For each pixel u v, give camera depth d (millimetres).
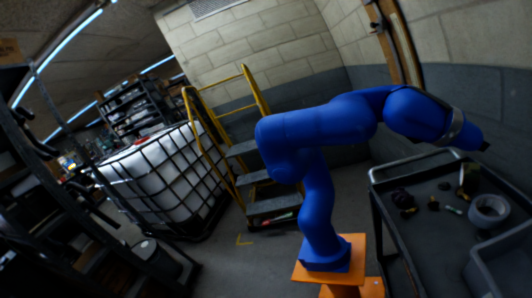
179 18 1555
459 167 536
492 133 407
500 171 399
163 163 1600
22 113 709
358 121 257
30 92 1753
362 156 2077
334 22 1283
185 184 1793
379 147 1673
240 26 1567
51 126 4067
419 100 213
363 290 832
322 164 487
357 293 655
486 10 229
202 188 1980
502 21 206
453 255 302
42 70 1497
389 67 880
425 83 676
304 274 526
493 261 223
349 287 581
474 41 331
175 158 1781
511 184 324
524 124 274
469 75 419
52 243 819
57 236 798
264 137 335
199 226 1804
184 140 1973
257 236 1608
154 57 3251
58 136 6075
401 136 1138
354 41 1161
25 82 1395
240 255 1449
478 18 269
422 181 572
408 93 227
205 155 1398
